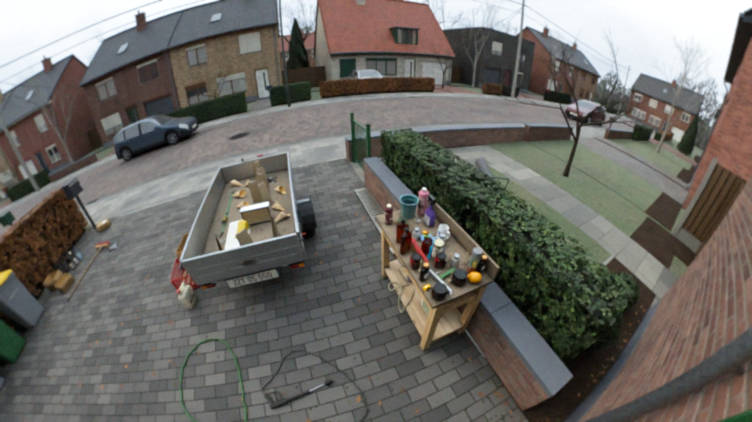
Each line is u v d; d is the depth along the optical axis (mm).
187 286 2060
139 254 2634
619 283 1213
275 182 3289
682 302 971
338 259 2785
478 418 1379
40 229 1728
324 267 2679
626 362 1216
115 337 1534
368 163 3771
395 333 2038
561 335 1346
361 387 1630
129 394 1137
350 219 3409
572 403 1310
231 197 2966
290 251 2016
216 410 1304
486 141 6186
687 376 324
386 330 2063
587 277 1337
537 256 1487
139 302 1982
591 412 971
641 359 984
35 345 955
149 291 2141
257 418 1329
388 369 1760
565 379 1141
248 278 2028
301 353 1842
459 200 2275
